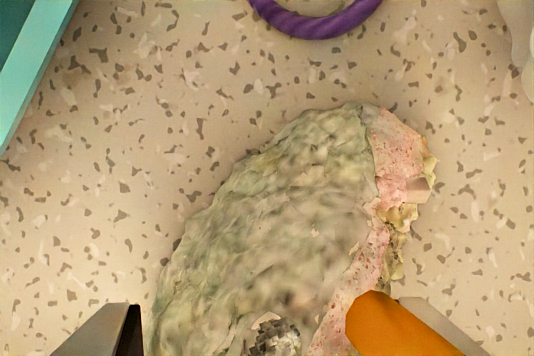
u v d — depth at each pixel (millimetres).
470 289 155
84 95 160
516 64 135
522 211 153
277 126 156
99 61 159
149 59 158
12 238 165
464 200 154
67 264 164
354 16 149
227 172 158
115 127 160
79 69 160
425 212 155
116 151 160
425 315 122
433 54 152
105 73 159
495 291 155
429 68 152
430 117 153
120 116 160
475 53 151
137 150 160
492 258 154
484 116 152
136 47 158
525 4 126
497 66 151
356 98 154
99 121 160
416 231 155
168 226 161
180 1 156
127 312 125
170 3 156
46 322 166
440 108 153
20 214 164
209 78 157
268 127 157
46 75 160
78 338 116
